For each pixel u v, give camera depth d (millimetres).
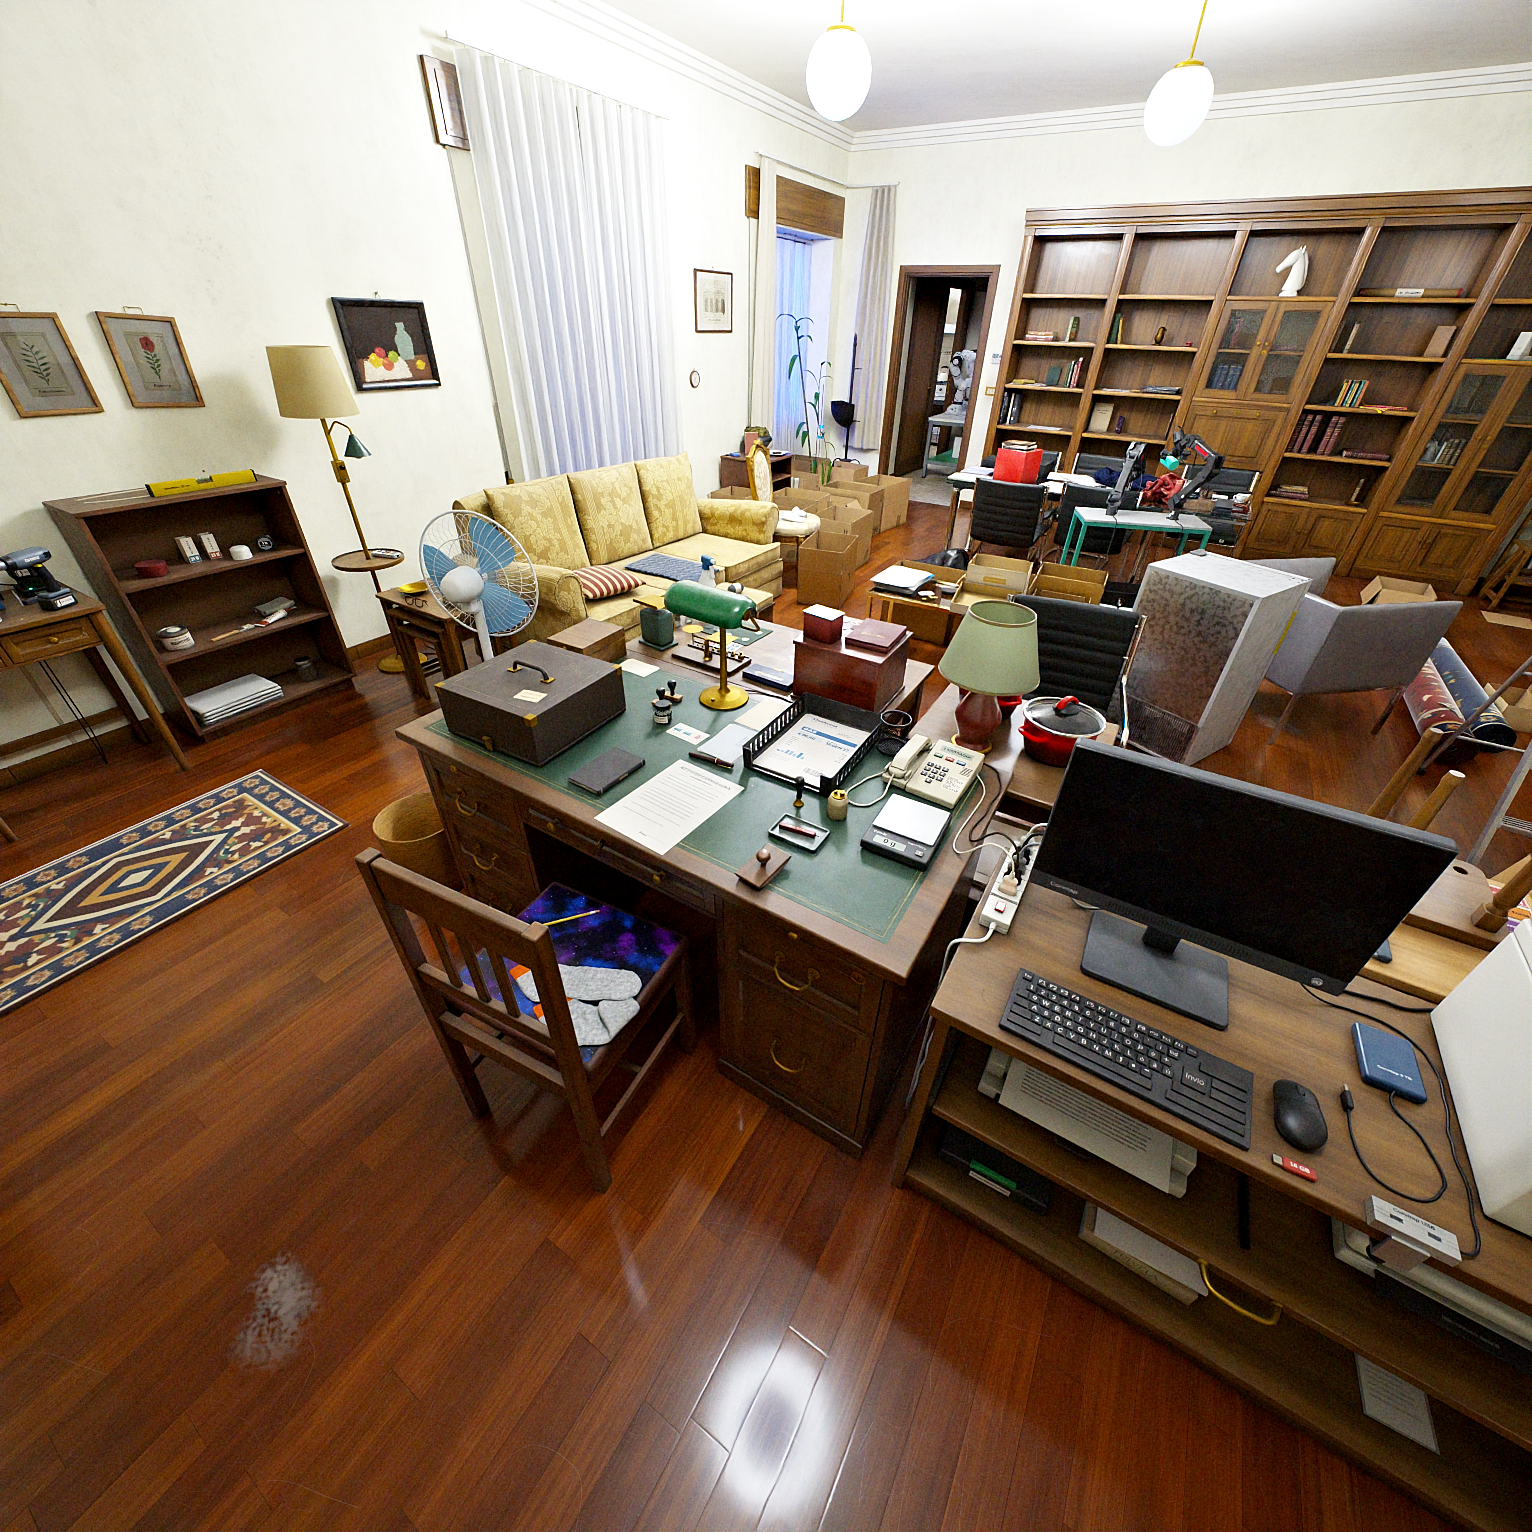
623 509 4025
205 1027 1843
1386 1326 1043
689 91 4518
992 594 3485
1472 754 3079
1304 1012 1149
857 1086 1444
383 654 3848
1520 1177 847
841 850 1409
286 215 2905
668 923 2203
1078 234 5463
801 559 4521
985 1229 1465
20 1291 1344
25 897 2215
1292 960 1081
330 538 3467
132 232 2532
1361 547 5444
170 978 1973
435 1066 1766
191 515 2928
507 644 3586
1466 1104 983
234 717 3074
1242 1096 998
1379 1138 972
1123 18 3715
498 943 1083
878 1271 1411
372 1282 1372
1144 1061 1043
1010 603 1750
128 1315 1317
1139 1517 1128
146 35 2410
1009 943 1260
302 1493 1126
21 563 2260
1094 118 5271
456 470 3941
